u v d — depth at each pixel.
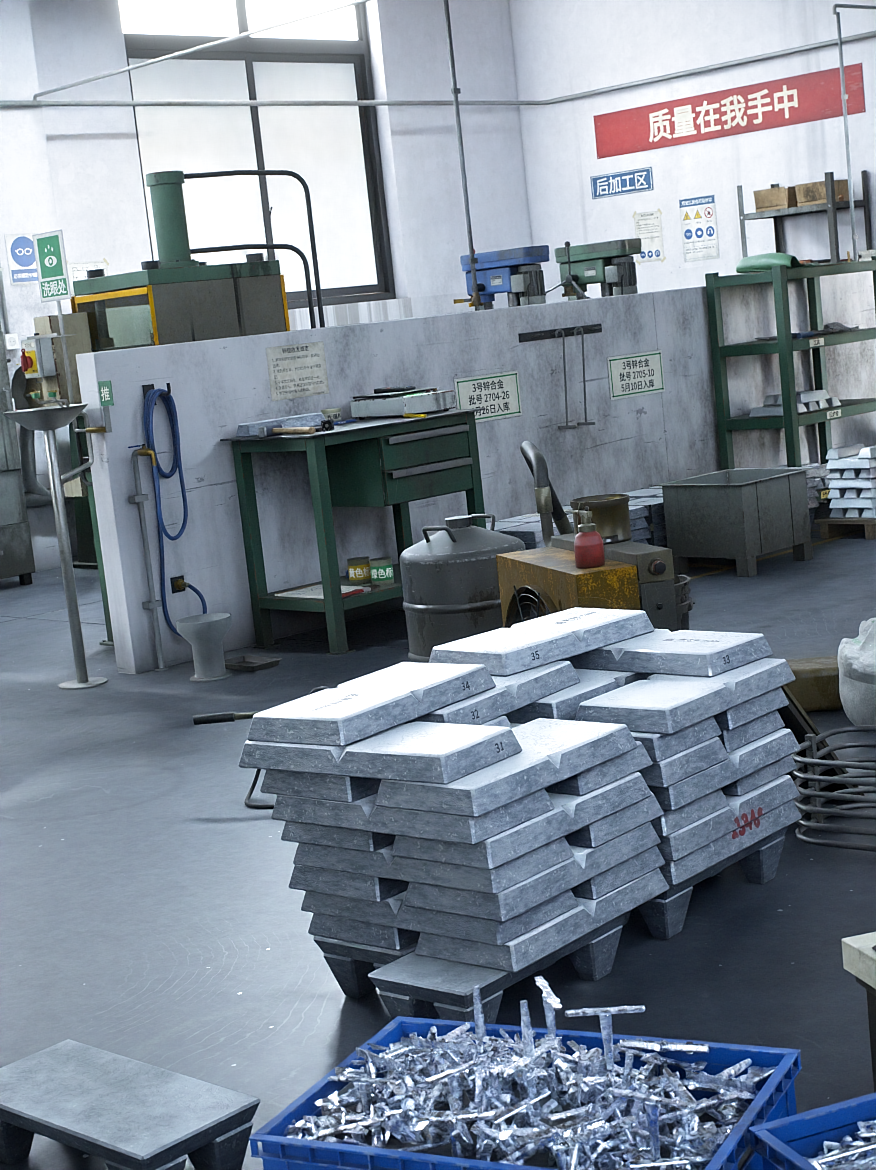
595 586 4.520
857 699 4.916
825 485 9.290
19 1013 3.535
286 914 3.960
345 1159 2.335
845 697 4.987
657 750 3.464
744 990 3.264
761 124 12.206
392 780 3.162
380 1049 2.574
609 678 3.801
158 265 7.322
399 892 3.306
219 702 6.325
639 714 3.510
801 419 9.084
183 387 7.137
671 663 3.765
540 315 8.488
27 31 10.559
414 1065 2.517
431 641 5.707
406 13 12.877
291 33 12.391
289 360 7.488
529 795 3.176
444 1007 3.106
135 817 4.907
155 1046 3.296
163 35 11.636
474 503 7.466
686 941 3.539
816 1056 2.958
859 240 11.844
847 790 4.236
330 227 12.698
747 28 12.158
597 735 3.318
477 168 13.397
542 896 3.171
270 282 7.644
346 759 3.213
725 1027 3.111
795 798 4.080
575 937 3.248
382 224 12.952
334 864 3.322
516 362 8.390
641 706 3.513
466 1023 2.525
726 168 12.468
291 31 12.391
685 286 12.882
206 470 7.224
